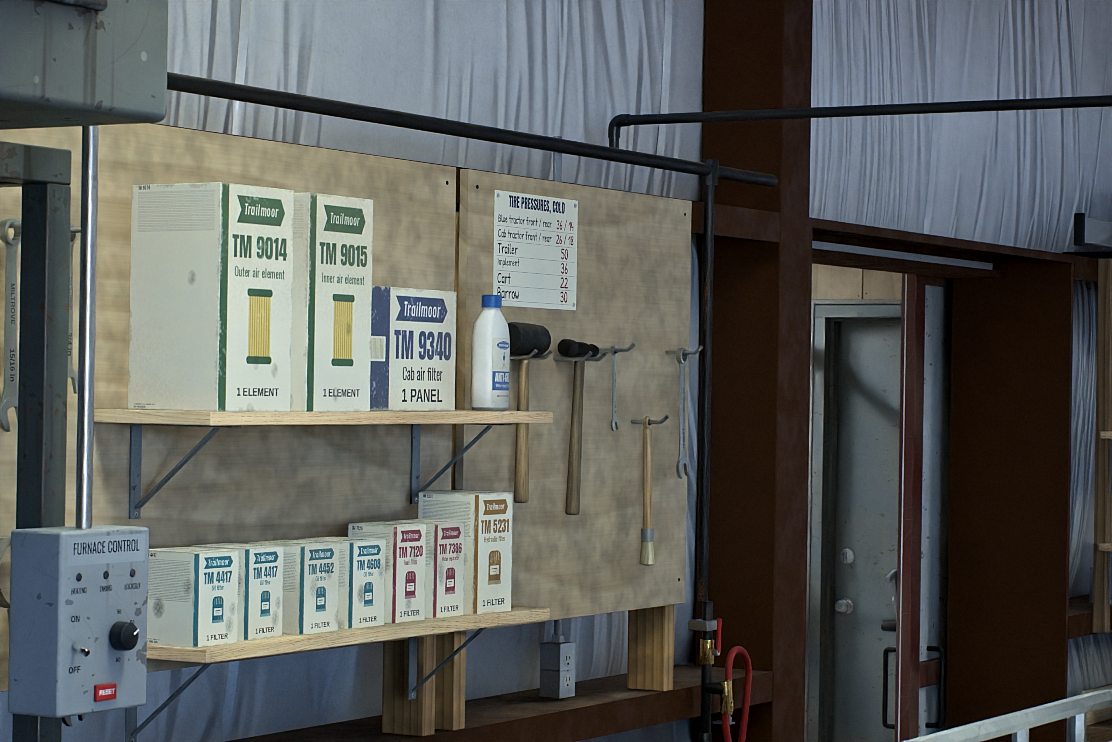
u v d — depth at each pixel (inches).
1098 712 308.49
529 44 215.91
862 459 433.14
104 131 158.23
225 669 184.07
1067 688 323.85
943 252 292.77
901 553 303.01
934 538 310.84
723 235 227.91
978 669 305.74
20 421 118.86
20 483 118.81
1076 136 323.96
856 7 269.90
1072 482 323.87
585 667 227.13
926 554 308.88
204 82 165.56
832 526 434.19
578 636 225.57
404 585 172.69
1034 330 302.87
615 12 228.22
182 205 155.53
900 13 278.88
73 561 115.44
